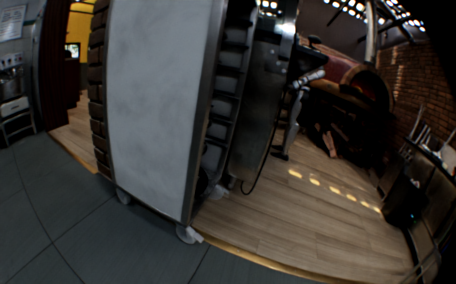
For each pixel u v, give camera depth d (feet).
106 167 2.841
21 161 2.724
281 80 1.880
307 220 2.663
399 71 3.178
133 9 0.928
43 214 1.839
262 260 1.926
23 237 1.338
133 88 1.306
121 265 1.624
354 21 5.273
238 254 2.006
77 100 7.193
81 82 10.265
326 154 6.429
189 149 1.317
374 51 3.017
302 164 4.876
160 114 1.297
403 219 1.905
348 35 6.521
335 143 6.373
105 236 1.918
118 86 1.377
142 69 1.179
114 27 1.086
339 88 5.132
